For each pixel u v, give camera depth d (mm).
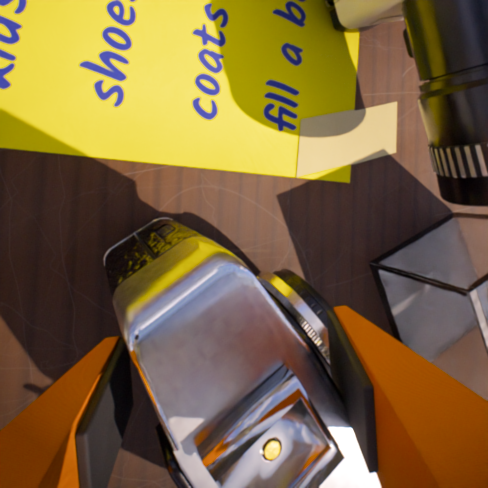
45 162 142
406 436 67
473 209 222
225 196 167
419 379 80
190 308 84
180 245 104
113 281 109
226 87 172
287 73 184
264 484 86
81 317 142
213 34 172
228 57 173
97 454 80
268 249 172
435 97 135
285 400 86
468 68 127
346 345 97
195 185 163
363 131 197
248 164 172
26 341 135
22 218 138
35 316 137
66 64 148
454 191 137
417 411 71
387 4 148
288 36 186
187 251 97
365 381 84
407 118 210
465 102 127
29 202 139
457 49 128
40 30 145
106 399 87
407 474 68
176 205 159
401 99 209
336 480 93
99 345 102
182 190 160
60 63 147
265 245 172
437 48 133
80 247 144
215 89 169
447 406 72
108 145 151
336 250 185
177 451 82
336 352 105
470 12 124
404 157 206
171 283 86
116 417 92
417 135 211
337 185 189
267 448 87
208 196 164
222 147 168
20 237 137
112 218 149
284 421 89
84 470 75
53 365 137
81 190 146
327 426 94
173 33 165
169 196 158
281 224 176
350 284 187
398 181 203
